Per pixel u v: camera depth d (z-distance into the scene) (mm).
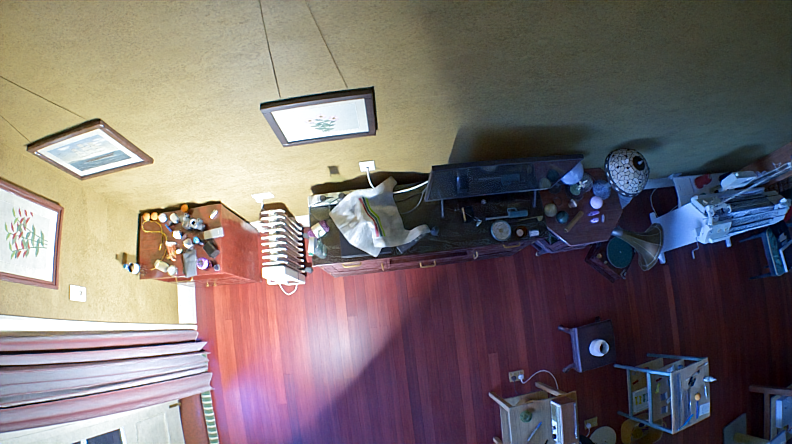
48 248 1228
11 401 760
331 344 2607
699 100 1397
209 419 2377
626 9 869
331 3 833
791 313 2554
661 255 2706
